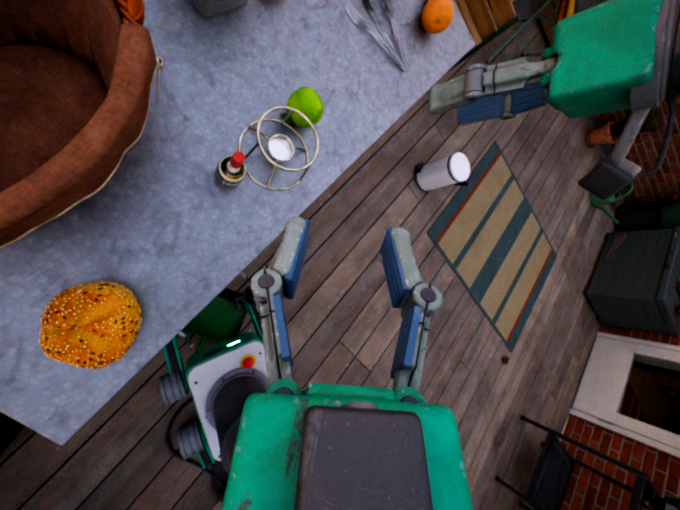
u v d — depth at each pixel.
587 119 3.088
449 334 1.922
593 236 3.047
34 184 0.216
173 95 0.408
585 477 2.285
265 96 0.472
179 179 0.407
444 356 1.896
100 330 0.318
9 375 0.318
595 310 2.911
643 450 2.197
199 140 0.421
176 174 0.405
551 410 2.499
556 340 2.587
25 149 0.320
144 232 0.384
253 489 0.078
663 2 0.158
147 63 0.258
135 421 1.081
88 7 0.285
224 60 0.443
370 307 1.621
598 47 0.176
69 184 0.228
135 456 1.076
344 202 1.566
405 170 1.791
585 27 0.180
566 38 0.187
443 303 1.906
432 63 0.669
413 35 0.643
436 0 0.603
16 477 0.925
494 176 2.229
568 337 2.696
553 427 2.503
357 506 0.062
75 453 0.999
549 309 2.552
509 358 2.179
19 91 0.320
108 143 0.240
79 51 0.337
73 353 0.313
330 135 0.529
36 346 0.330
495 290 2.176
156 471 1.106
